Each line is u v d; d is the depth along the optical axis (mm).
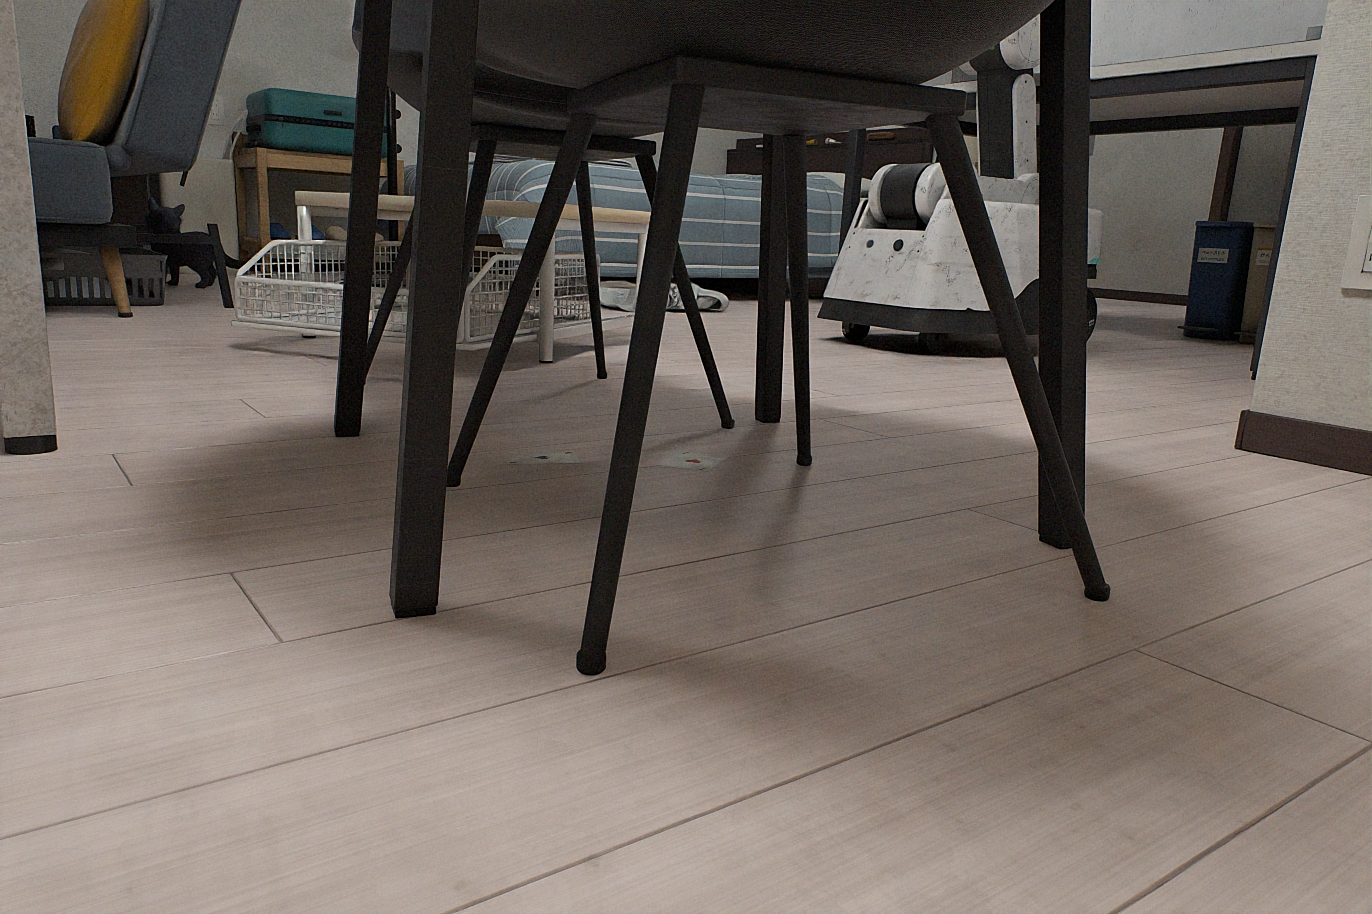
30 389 1045
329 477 1028
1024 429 1502
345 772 488
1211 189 5272
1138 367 2394
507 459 1143
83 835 431
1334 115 1301
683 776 500
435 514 675
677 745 529
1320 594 825
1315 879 445
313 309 2084
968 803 489
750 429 1394
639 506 979
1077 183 855
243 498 938
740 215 3874
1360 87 1275
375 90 1108
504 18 791
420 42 1463
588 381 1749
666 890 413
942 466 1224
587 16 712
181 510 892
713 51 698
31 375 1043
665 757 517
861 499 1049
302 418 1312
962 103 767
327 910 392
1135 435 1499
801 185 1000
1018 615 742
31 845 423
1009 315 772
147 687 564
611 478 629
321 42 4262
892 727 561
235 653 612
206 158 3839
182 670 587
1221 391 2040
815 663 640
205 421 1265
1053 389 890
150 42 2228
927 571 830
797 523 949
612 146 1314
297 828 442
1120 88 2456
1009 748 545
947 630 706
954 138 767
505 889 409
